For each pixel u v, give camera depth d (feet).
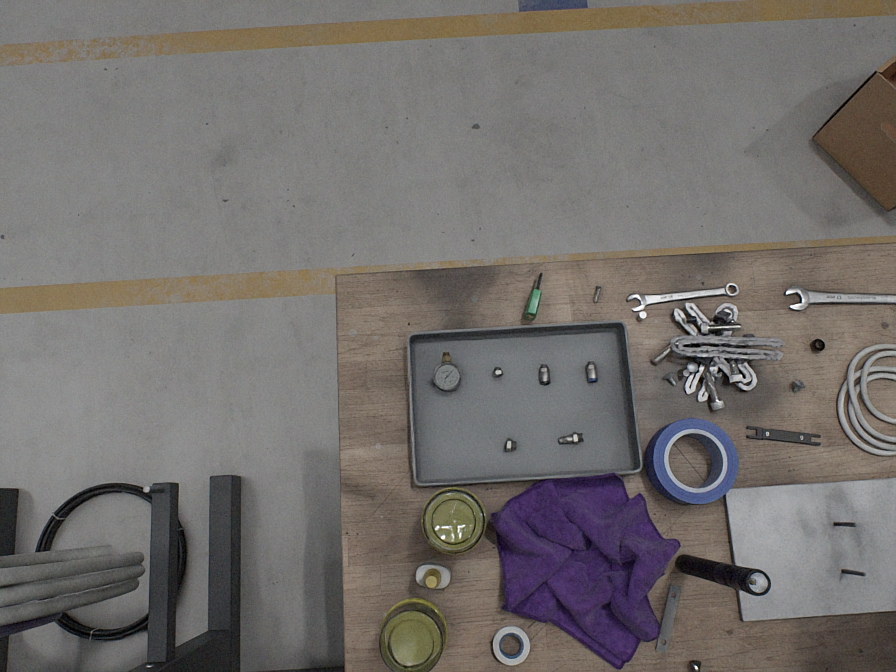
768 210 6.632
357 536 3.207
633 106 6.890
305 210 6.675
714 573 2.683
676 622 3.111
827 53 7.006
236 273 6.538
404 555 3.187
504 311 3.440
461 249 6.572
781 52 7.012
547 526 3.105
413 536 3.205
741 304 3.436
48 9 7.208
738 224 6.603
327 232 6.622
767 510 3.184
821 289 3.450
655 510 3.221
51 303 6.490
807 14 7.107
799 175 6.710
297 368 6.332
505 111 6.890
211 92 6.969
